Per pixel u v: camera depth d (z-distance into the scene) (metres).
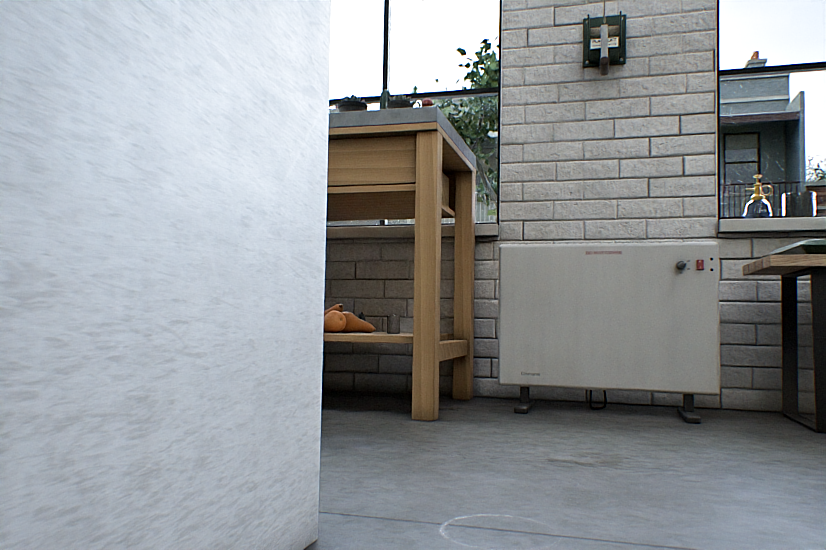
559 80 2.407
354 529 0.880
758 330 2.190
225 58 0.631
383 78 2.802
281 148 0.740
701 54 2.289
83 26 0.460
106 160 0.480
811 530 0.922
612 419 1.926
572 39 2.404
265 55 0.705
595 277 2.044
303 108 0.794
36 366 0.422
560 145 2.391
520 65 2.448
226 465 0.632
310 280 0.812
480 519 0.933
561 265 2.072
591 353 2.033
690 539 0.868
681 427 1.805
